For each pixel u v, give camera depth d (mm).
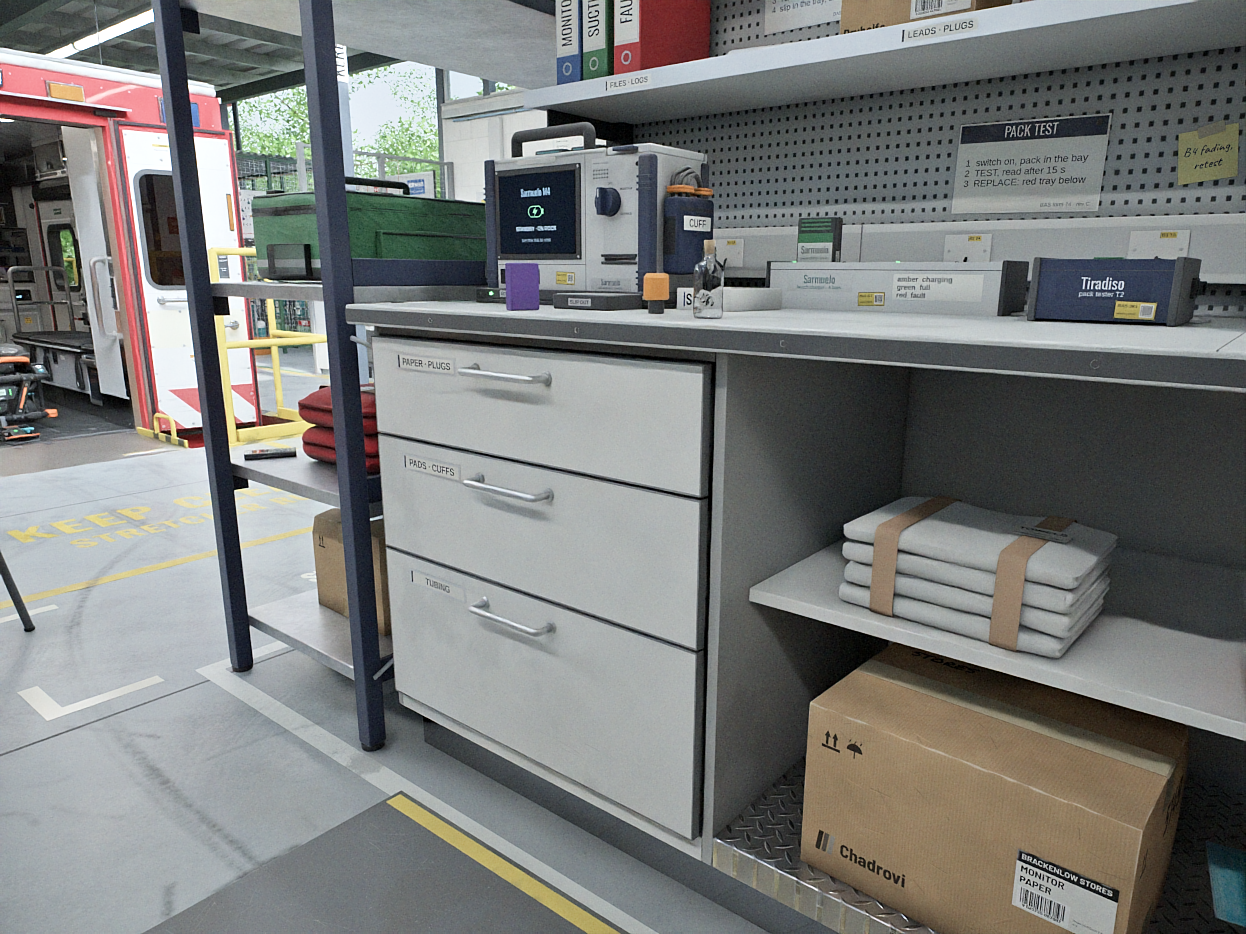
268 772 1643
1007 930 994
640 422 1151
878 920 1080
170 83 1728
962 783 1000
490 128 8173
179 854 1411
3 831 1465
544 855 1416
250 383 5336
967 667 1231
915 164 1545
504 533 1374
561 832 1474
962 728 1065
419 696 1622
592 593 1271
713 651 1169
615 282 1427
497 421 1335
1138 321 1046
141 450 4532
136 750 1714
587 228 1444
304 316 10376
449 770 1654
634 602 1219
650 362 1121
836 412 1342
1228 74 1241
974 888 1013
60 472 4031
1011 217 1460
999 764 988
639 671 1239
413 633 1596
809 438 1282
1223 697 901
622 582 1227
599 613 1269
